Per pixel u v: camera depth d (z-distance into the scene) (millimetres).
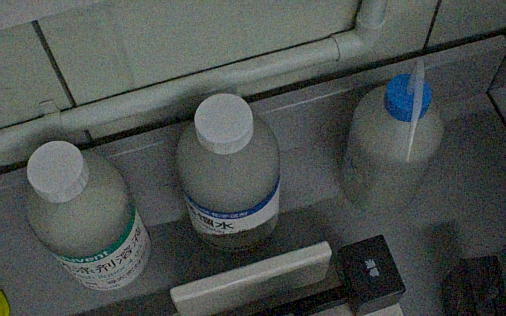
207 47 507
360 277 476
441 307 548
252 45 523
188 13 466
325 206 596
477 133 628
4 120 504
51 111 505
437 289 556
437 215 589
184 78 517
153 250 580
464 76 605
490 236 577
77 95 508
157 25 467
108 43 467
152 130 546
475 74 609
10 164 561
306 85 602
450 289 520
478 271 487
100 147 539
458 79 607
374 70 569
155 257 577
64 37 446
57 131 500
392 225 586
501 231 579
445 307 537
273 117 562
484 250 571
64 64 470
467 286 484
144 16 454
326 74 596
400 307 550
